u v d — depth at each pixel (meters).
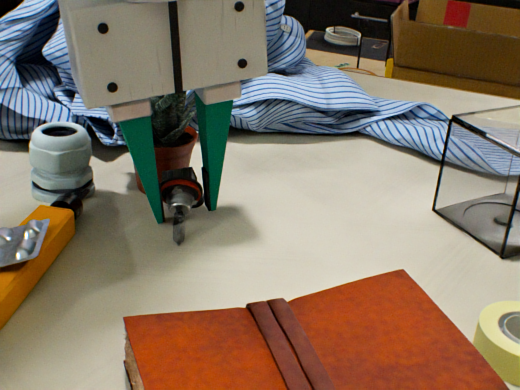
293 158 0.648
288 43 0.720
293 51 0.719
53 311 0.431
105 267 0.475
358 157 0.660
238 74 0.465
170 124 0.529
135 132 0.475
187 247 0.504
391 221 0.558
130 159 0.622
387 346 0.370
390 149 0.681
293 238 0.525
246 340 0.371
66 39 0.455
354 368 0.357
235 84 0.479
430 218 0.566
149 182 0.501
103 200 0.555
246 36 0.454
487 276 0.498
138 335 0.364
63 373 0.385
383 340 0.374
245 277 0.476
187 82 0.455
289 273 0.484
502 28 1.498
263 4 0.447
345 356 0.364
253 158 0.642
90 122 0.614
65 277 0.462
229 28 0.447
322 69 0.725
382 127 0.685
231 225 0.535
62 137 0.531
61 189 0.543
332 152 0.665
